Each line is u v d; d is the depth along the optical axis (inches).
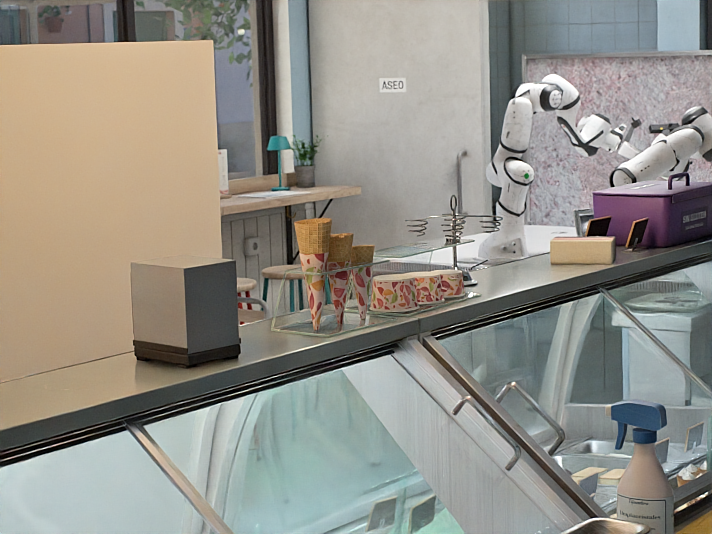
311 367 103.04
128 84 125.52
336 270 105.39
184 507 122.43
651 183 152.85
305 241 104.87
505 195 250.73
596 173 292.62
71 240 121.66
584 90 292.04
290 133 328.65
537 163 300.15
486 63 311.83
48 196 119.57
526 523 101.30
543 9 386.39
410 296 112.97
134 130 126.33
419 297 115.48
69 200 121.27
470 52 307.45
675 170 252.60
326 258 105.53
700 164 279.62
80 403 87.00
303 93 330.43
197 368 95.59
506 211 251.23
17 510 118.87
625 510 99.85
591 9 378.95
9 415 84.62
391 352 110.38
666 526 99.15
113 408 87.73
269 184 321.64
